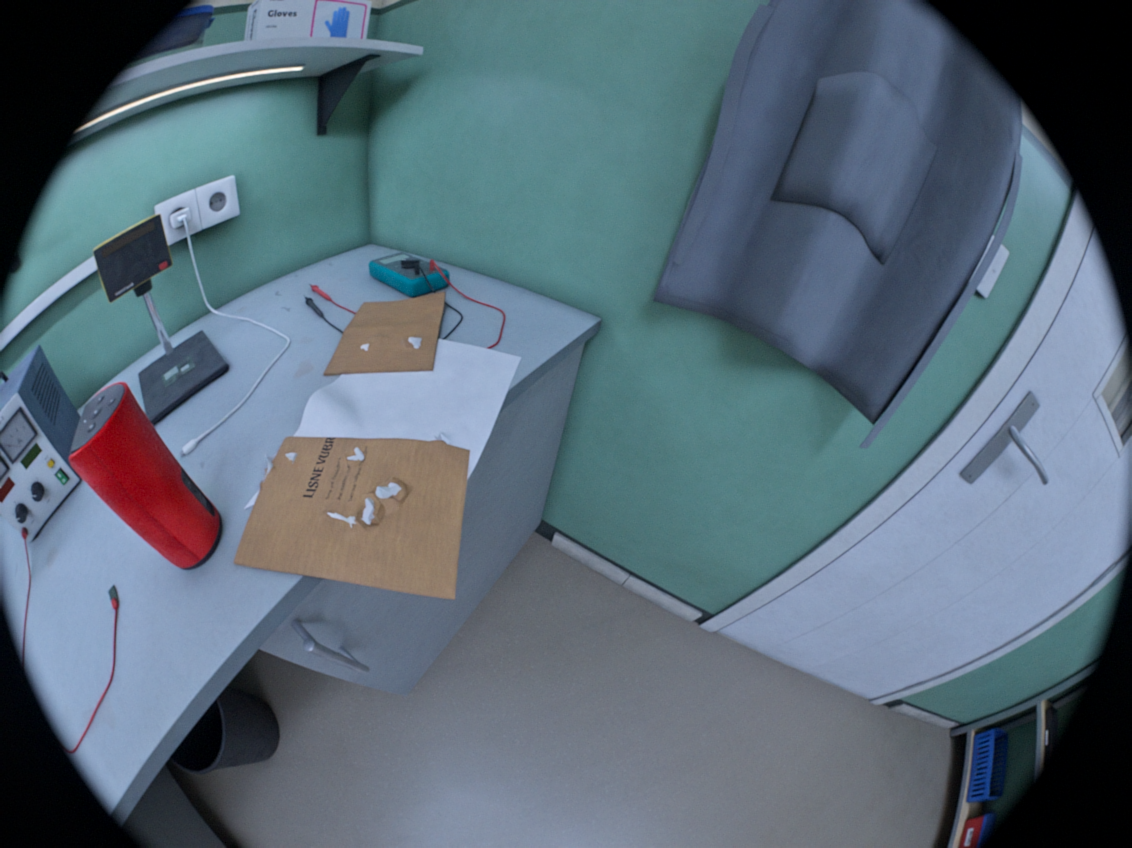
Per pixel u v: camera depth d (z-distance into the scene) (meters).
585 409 0.742
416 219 0.638
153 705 0.098
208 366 0.330
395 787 0.565
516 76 0.359
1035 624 0.266
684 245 0.371
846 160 0.199
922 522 0.443
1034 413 0.206
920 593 0.508
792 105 0.229
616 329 0.592
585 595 1.056
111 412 0.097
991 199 0.109
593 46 0.286
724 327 0.491
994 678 0.404
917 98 0.107
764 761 0.706
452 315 0.516
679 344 0.549
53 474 0.117
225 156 0.295
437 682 0.796
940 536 0.425
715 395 0.569
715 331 0.503
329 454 0.297
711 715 0.821
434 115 0.454
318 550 0.234
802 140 0.244
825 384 0.447
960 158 0.121
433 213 0.610
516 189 0.505
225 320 0.436
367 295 0.534
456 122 0.452
